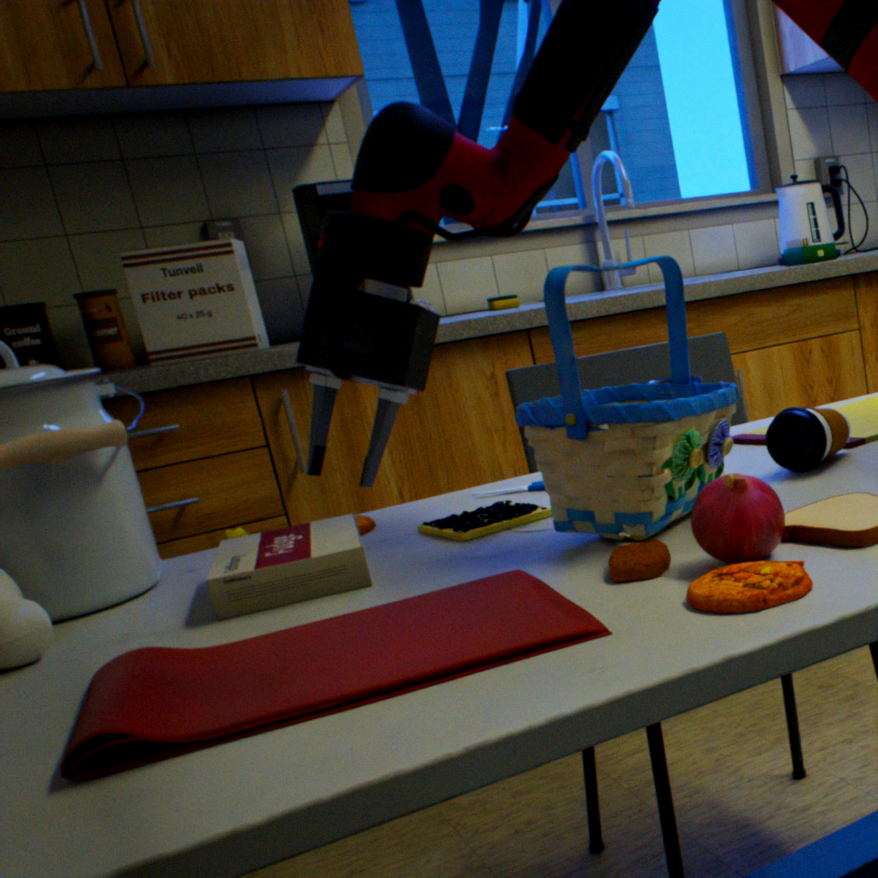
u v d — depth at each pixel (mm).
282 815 552
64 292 2587
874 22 1026
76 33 2276
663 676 658
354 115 2866
